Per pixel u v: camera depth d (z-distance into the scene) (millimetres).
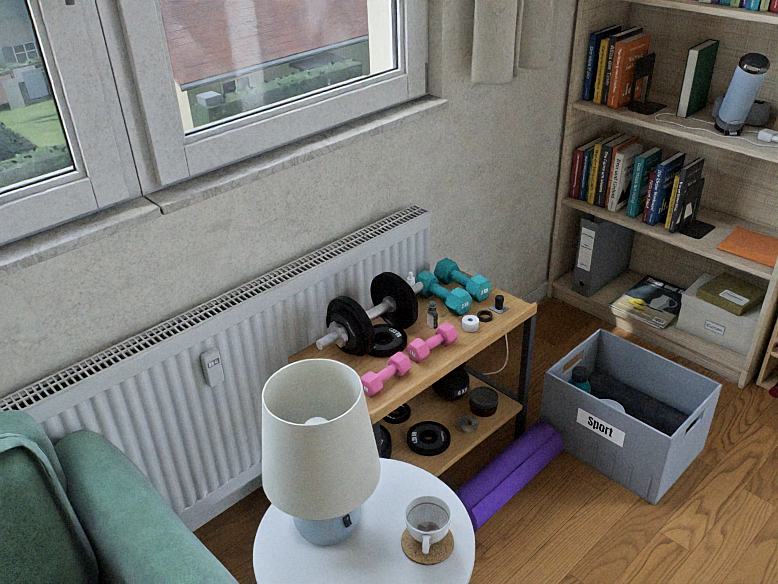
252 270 1810
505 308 1992
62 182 1432
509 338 2700
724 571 1859
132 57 1423
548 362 2577
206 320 1646
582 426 2118
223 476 1881
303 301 1845
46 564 1239
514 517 2020
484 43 1933
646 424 1944
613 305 2697
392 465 1530
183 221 1615
